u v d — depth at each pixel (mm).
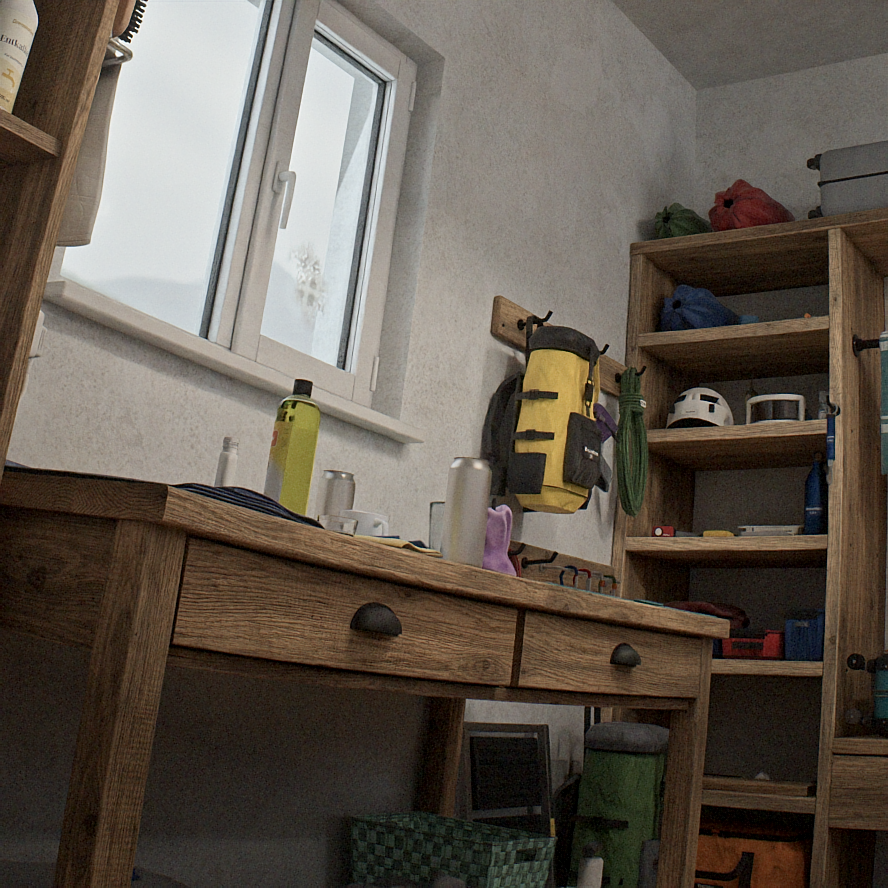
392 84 3058
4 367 1397
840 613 2888
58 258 2007
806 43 4139
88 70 1590
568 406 2859
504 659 1693
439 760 2425
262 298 2491
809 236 3500
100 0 1651
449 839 2042
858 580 3051
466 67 3213
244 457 2262
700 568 3634
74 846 1068
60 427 1929
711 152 4367
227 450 1681
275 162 2613
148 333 2064
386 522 1919
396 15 2994
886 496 3392
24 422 1873
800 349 3498
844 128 4091
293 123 2689
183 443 2144
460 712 2499
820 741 2733
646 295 3740
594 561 3256
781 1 3928
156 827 1861
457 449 2835
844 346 3259
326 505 2019
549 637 1803
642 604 2012
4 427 1359
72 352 1987
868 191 3439
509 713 2778
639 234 3884
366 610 1462
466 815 2432
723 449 3449
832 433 3086
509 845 2025
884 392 3206
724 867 2740
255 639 1307
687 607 3216
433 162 2998
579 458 2783
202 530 1248
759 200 3697
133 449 2045
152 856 1835
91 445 1973
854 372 3301
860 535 3122
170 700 1967
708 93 4495
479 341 3005
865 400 3351
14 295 1452
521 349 3160
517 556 2796
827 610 2901
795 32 4085
